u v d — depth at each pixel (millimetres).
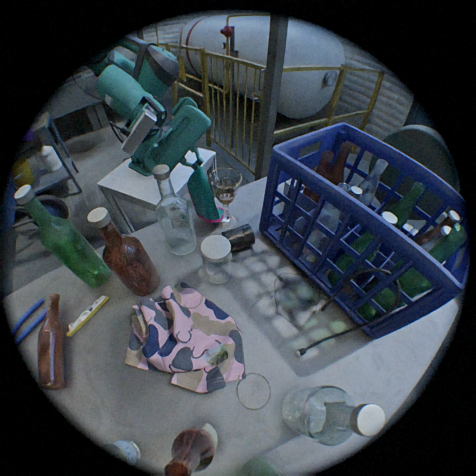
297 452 333
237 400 390
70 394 376
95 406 369
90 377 402
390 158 472
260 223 611
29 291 512
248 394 397
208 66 2565
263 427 362
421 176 430
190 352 424
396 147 576
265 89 1253
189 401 388
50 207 1601
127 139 378
